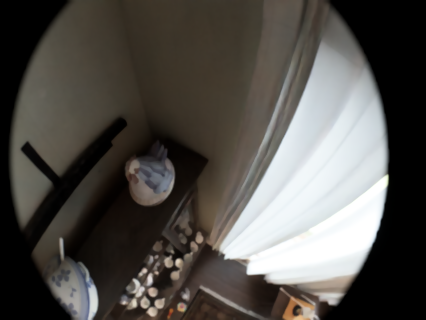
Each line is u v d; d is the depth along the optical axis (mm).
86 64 446
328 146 303
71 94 440
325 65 192
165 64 556
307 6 170
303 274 921
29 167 346
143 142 975
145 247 545
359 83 184
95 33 413
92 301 331
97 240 543
